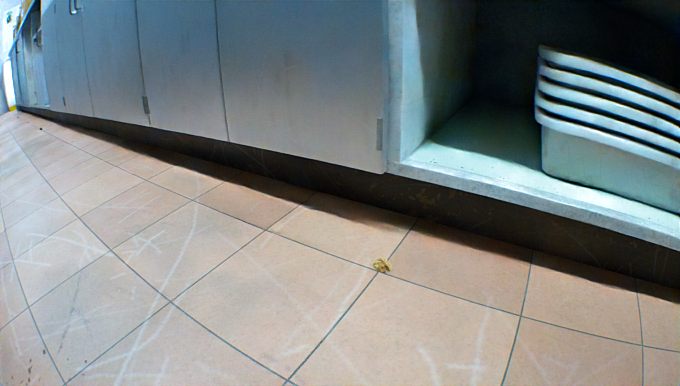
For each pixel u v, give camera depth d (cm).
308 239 53.4
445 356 33.4
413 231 54.4
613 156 36.0
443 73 57.8
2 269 42.0
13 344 28.3
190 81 61.3
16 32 188.3
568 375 28.0
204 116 63.2
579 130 36.3
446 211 54.0
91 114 99.9
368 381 31.4
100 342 33.3
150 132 93.7
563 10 61.9
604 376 26.2
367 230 55.1
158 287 43.3
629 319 32.2
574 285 40.2
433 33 49.1
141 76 70.7
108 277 44.3
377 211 60.0
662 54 49.1
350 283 44.6
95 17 74.6
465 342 34.8
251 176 73.7
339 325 38.3
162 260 48.6
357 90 44.2
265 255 50.0
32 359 27.5
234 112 58.2
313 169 65.1
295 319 39.2
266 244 52.4
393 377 31.7
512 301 39.4
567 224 43.3
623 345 29.0
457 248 50.0
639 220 32.3
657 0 26.8
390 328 37.6
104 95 87.3
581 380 26.9
